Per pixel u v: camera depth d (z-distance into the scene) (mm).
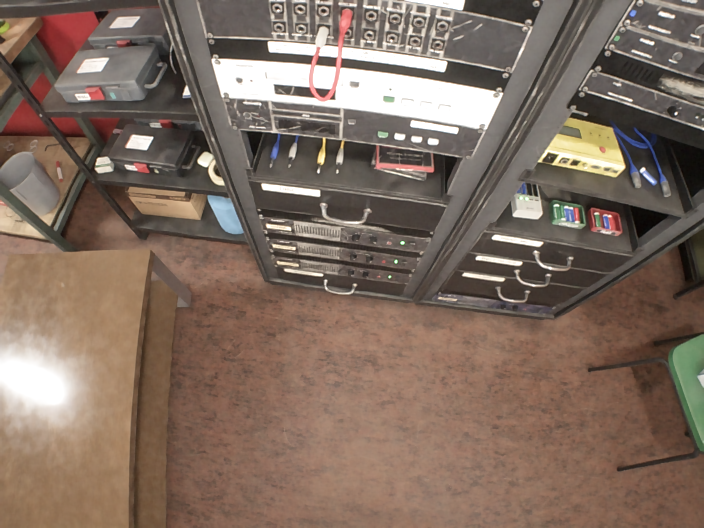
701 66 442
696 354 1069
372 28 523
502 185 818
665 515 1249
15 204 1227
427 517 1281
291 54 585
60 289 1134
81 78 887
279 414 1425
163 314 1401
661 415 1422
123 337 1083
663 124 557
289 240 1208
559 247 1008
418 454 1377
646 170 796
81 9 636
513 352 1542
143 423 1238
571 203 999
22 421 955
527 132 644
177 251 1683
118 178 1267
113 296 1133
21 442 930
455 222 986
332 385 1476
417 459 1370
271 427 1405
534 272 1171
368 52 563
